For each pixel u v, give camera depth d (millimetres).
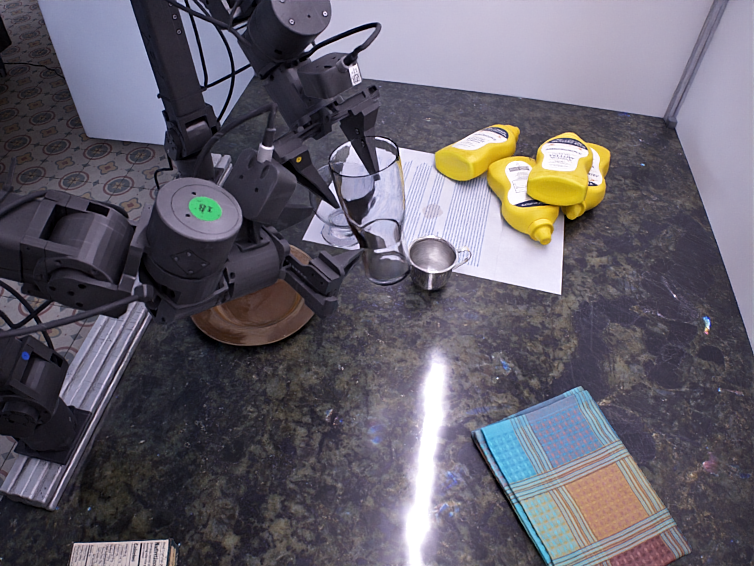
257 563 585
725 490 648
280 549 596
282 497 635
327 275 473
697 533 614
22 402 530
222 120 2110
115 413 697
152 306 407
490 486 651
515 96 1238
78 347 1631
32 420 539
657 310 837
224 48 1882
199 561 584
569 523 611
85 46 1950
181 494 632
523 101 1226
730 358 780
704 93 1054
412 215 961
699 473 663
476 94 1238
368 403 720
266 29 509
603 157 999
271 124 413
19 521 600
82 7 1835
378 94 625
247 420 699
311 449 676
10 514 604
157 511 618
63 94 2582
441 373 753
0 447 1409
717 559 593
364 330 797
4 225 378
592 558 584
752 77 878
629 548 592
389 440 687
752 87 875
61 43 1954
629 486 639
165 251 381
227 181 446
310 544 601
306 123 582
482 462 670
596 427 687
